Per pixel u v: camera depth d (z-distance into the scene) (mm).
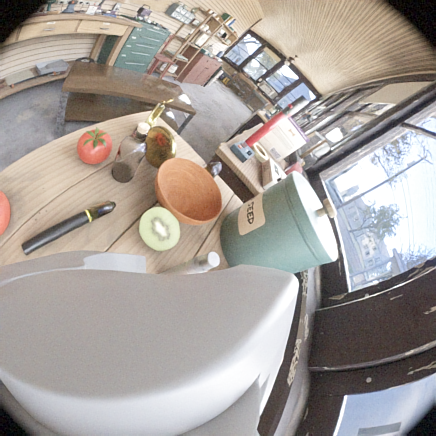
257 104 5549
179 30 1478
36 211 134
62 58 687
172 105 1200
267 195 270
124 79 936
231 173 544
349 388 147
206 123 2437
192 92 2766
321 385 194
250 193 564
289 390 172
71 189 177
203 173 302
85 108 906
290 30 1767
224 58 4595
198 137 2080
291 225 223
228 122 3119
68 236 158
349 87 1989
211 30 1722
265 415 149
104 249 186
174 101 1246
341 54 1267
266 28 2503
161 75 2139
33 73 456
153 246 211
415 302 134
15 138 538
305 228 209
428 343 66
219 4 1159
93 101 979
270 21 1909
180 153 359
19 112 542
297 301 312
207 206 303
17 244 104
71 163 186
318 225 230
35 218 131
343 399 137
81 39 648
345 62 1379
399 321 143
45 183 150
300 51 2496
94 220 189
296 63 3651
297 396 173
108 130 251
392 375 99
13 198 110
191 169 296
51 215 148
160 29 1026
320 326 275
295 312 294
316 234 202
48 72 570
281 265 258
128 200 235
